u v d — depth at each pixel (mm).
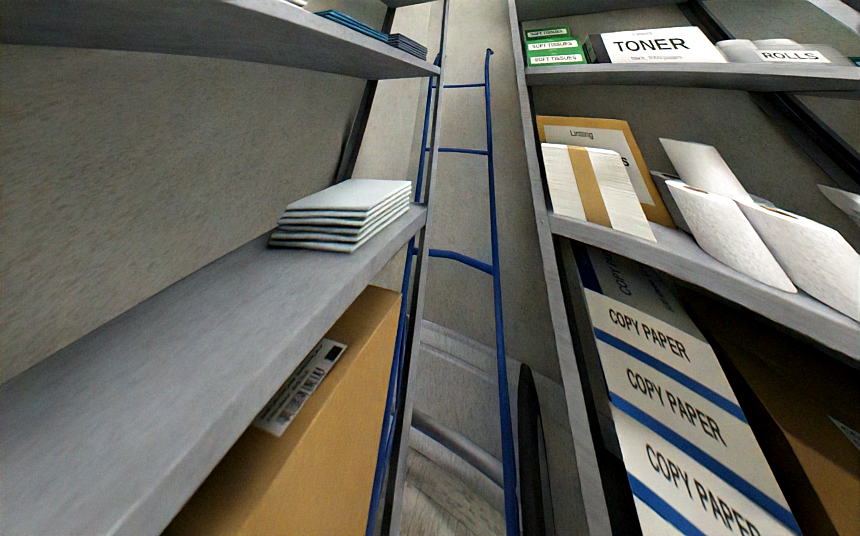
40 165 445
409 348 575
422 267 598
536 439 659
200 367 349
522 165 1013
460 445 713
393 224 567
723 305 720
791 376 600
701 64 679
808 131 826
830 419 554
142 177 503
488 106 982
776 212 604
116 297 495
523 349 822
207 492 390
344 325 524
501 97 1193
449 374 849
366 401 488
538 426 688
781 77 657
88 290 477
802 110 840
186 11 327
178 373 351
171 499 284
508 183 999
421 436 826
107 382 372
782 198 809
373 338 501
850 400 601
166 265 529
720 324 660
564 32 1043
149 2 304
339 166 827
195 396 322
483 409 806
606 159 650
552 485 741
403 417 525
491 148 899
